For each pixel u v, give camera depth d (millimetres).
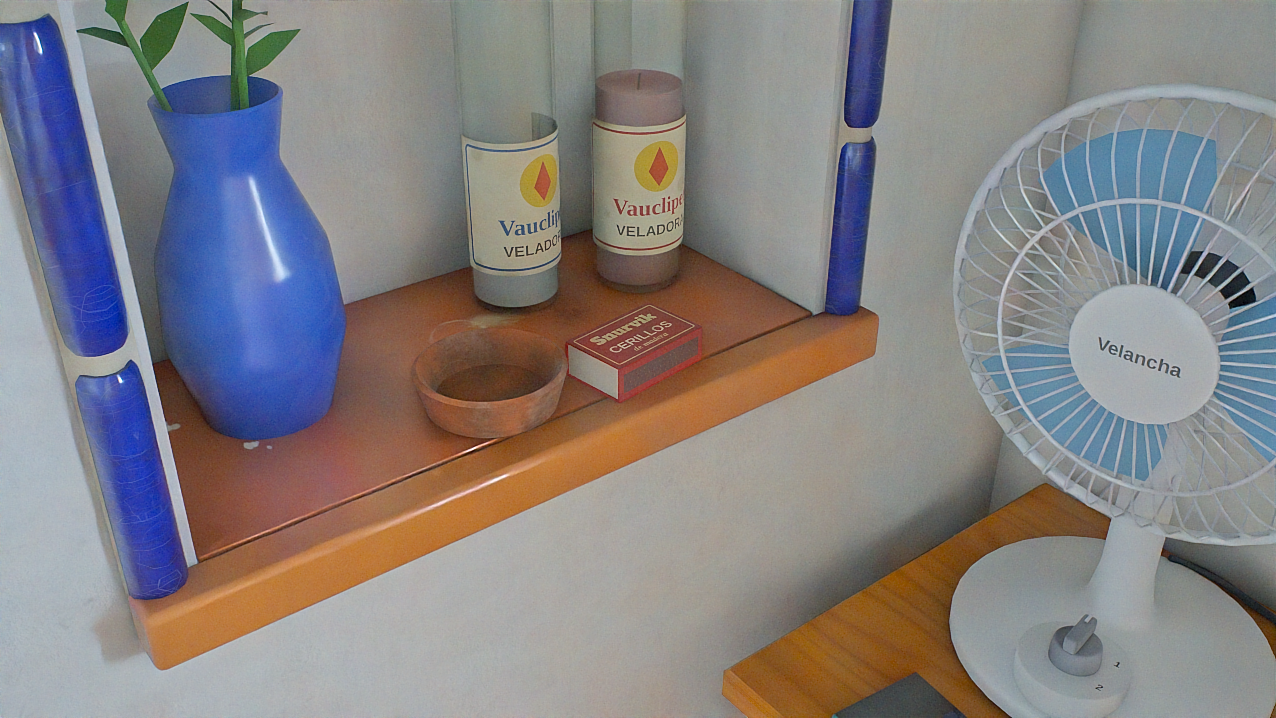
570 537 759
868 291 848
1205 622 818
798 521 911
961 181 864
